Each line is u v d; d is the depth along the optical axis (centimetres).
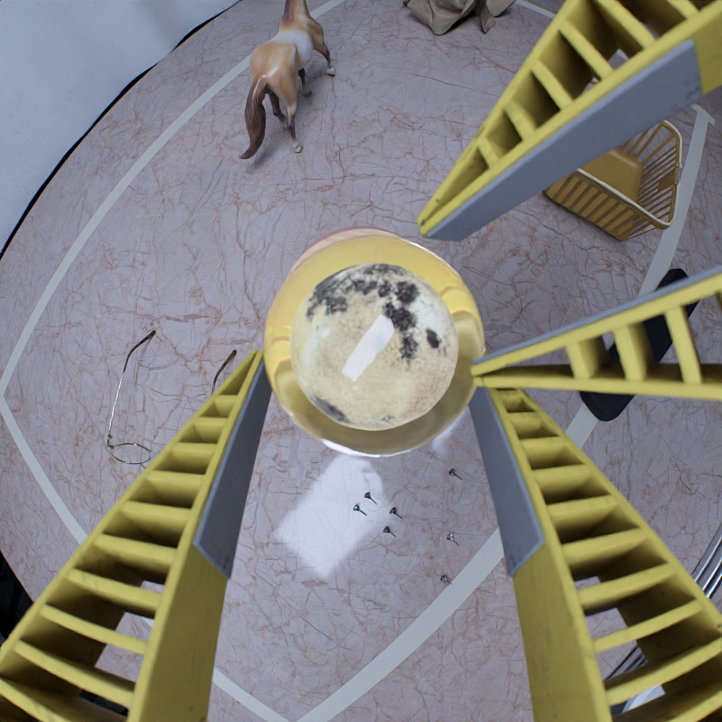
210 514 5.6
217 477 6.2
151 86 43.1
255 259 35.7
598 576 5.6
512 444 6.6
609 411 28.1
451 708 27.0
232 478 6.8
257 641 30.2
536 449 6.6
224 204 37.1
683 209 31.5
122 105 43.3
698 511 26.9
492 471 7.4
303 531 31.5
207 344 34.9
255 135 30.7
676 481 27.9
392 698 27.9
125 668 30.7
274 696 28.9
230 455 6.8
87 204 40.4
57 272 39.3
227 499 6.4
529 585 5.2
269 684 29.2
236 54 41.8
